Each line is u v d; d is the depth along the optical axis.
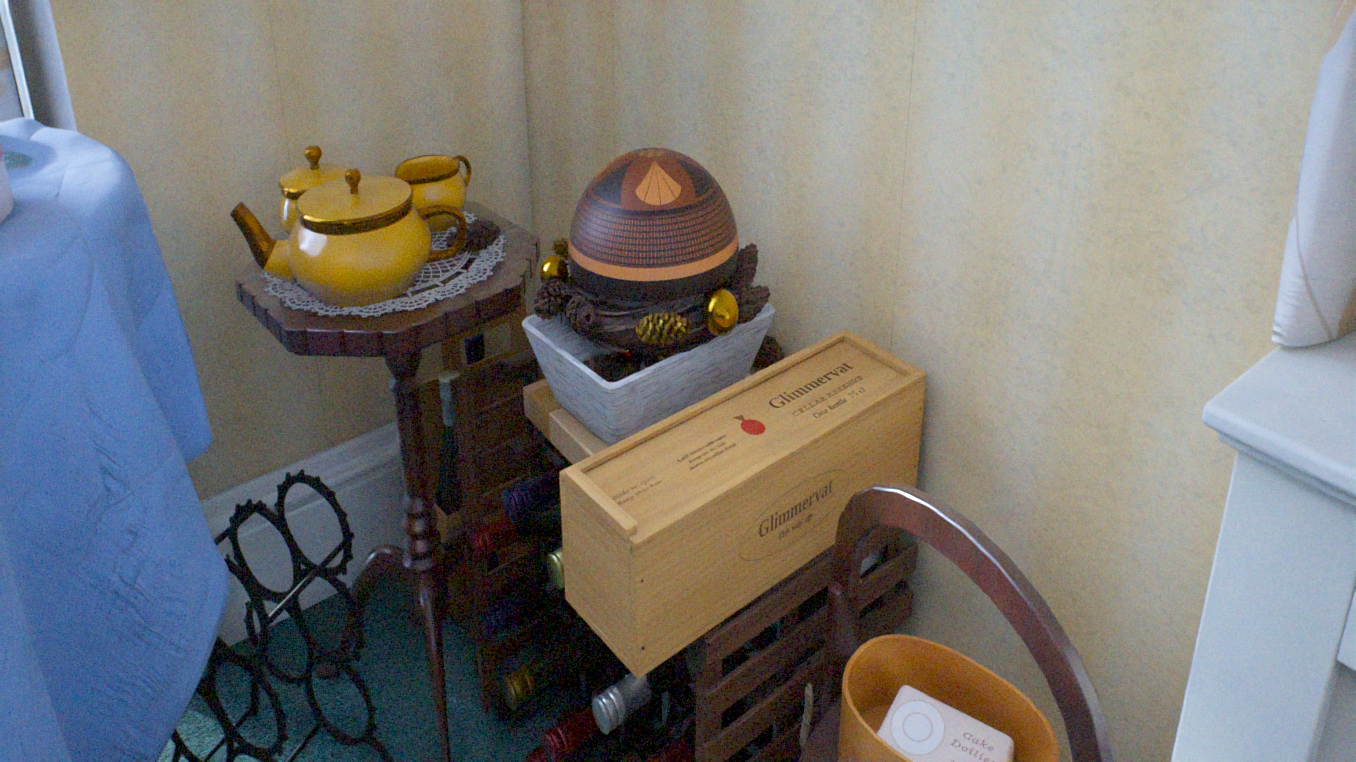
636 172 0.995
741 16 1.135
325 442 1.516
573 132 1.488
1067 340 0.877
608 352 1.132
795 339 1.175
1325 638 0.510
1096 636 0.917
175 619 0.928
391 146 1.461
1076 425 0.888
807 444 0.879
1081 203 0.839
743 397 0.954
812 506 0.909
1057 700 0.674
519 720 1.363
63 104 1.255
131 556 0.893
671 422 0.906
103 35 1.190
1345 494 0.480
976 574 0.725
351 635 1.393
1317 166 0.543
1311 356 0.561
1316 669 0.517
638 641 0.796
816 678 0.977
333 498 1.163
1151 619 0.867
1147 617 0.869
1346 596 0.498
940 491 1.038
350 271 1.038
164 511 0.910
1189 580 0.830
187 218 1.304
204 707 1.381
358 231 1.044
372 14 1.392
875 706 0.889
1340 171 0.540
